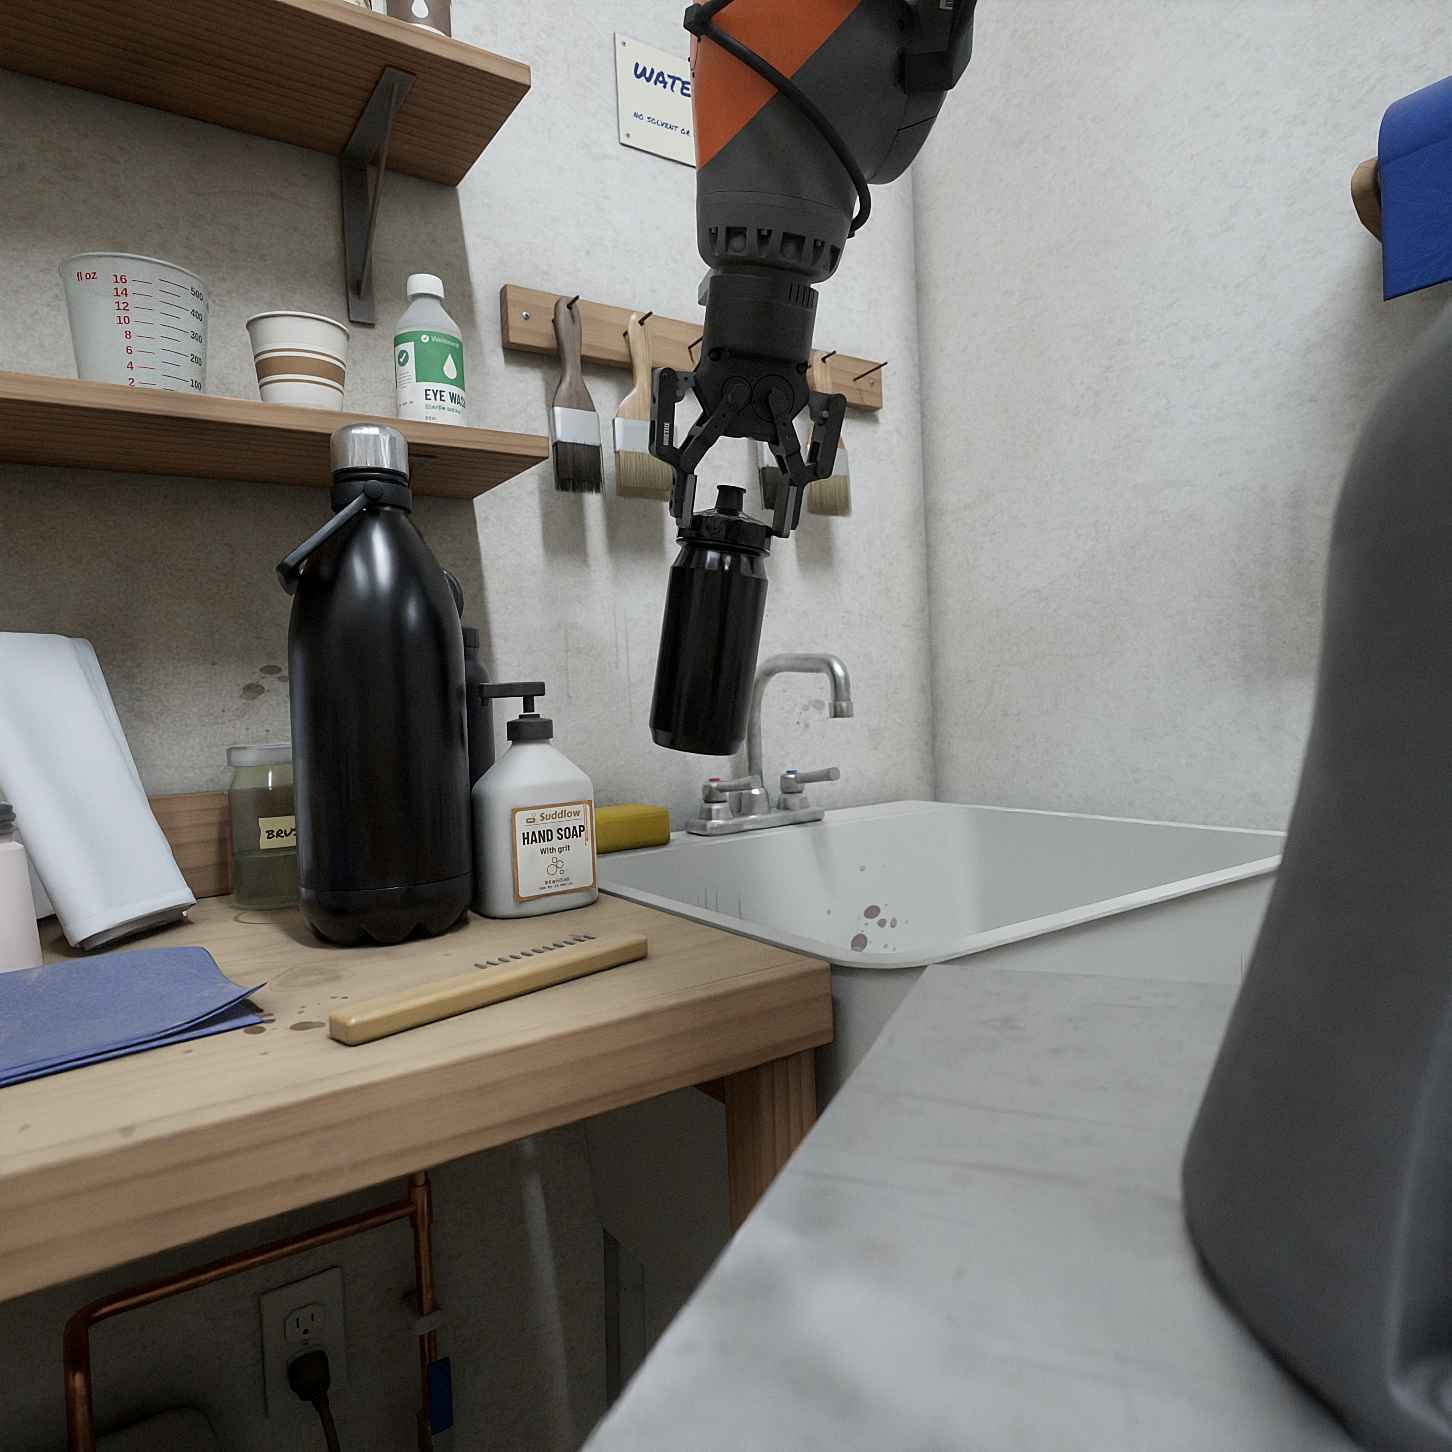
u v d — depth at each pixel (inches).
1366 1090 7.04
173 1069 16.88
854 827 44.31
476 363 38.85
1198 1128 9.52
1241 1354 7.38
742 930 25.03
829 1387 7.22
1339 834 7.93
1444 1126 6.60
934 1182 10.13
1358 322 35.28
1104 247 43.44
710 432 26.09
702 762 44.92
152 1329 32.46
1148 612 42.62
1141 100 41.64
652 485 40.63
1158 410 41.75
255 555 34.28
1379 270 34.65
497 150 39.36
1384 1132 6.82
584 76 41.57
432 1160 16.50
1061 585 46.20
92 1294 31.51
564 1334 40.93
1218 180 39.14
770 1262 8.84
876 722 51.10
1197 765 41.15
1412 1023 6.81
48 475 30.89
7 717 25.64
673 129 43.94
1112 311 43.28
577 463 38.45
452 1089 16.70
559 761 28.42
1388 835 7.34
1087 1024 14.54
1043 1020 14.80
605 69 42.14
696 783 44.73
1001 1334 7.72
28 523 30.59
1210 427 39.93
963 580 51.13
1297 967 8.13
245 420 27.32
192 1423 31.14
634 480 40.05
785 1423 6.89
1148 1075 12.59
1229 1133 8.54
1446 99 28.35
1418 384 7.65
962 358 50.40
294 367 30.57
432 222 37.86
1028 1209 9.53
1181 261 40.57
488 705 27.91
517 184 39.85
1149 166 41.50
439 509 37.99
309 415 28.28
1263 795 38.95
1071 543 45.63
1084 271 44.32
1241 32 38.11
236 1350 33.89
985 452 49.50
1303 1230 7.26
